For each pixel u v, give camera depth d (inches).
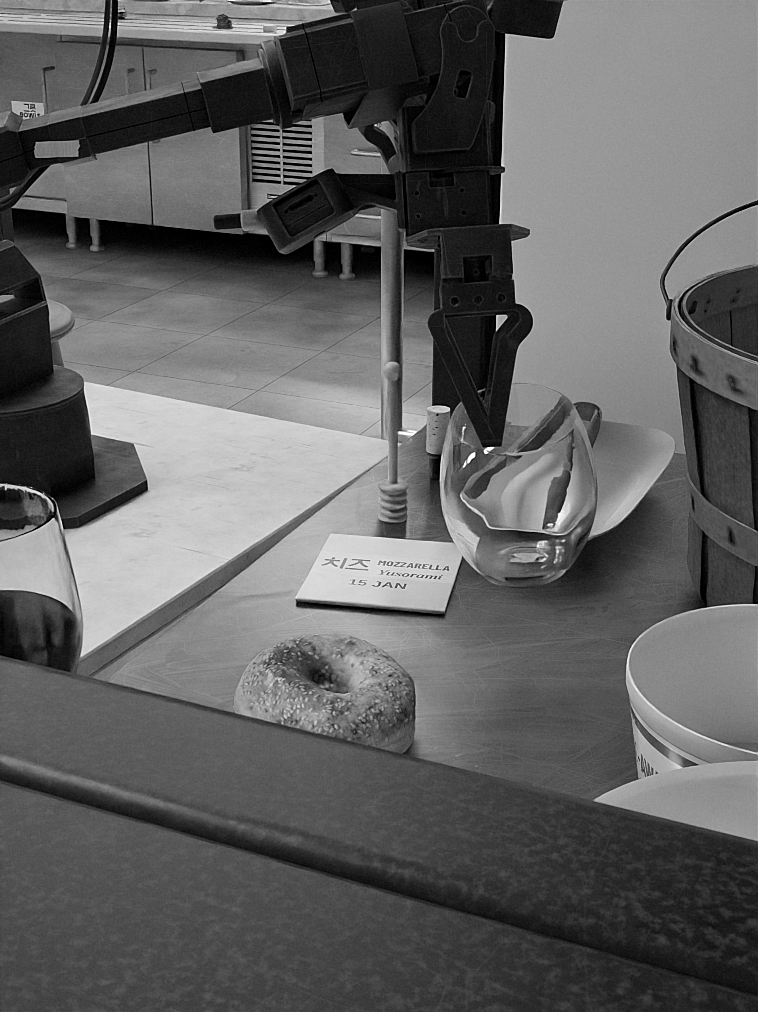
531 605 35.21
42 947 6.44
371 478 42.59
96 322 185.12
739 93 42.06
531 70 44.29
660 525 39.54
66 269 209.84
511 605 35.21
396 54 29.74
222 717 8.19
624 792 21.79
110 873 6.91
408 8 30.49
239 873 6.91
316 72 29.57
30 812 7.36
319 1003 6.12
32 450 44.30
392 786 7.57
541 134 44.85
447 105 30.55
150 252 219.29
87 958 6.37
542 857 7.03
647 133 43.53
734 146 42.63
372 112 31.36
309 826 7.26
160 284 202.24
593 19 43.01
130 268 210.41
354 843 7.13
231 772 7.69
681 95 42.74
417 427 150.16
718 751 24.32
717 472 31.93
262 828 7.27
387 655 30.32
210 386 162.09
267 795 7.50
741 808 22.37
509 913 6.72
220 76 30.35
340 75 29.62
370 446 50.20
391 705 28.65
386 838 7.17
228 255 217.62
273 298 195.64
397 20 29.70
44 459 44.53
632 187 44.27
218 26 186.92
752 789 22.36
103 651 37.38
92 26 190.26
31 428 44.12
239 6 194.93
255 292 198.43
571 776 28.55
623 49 42.96
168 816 7.41
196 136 202.55
